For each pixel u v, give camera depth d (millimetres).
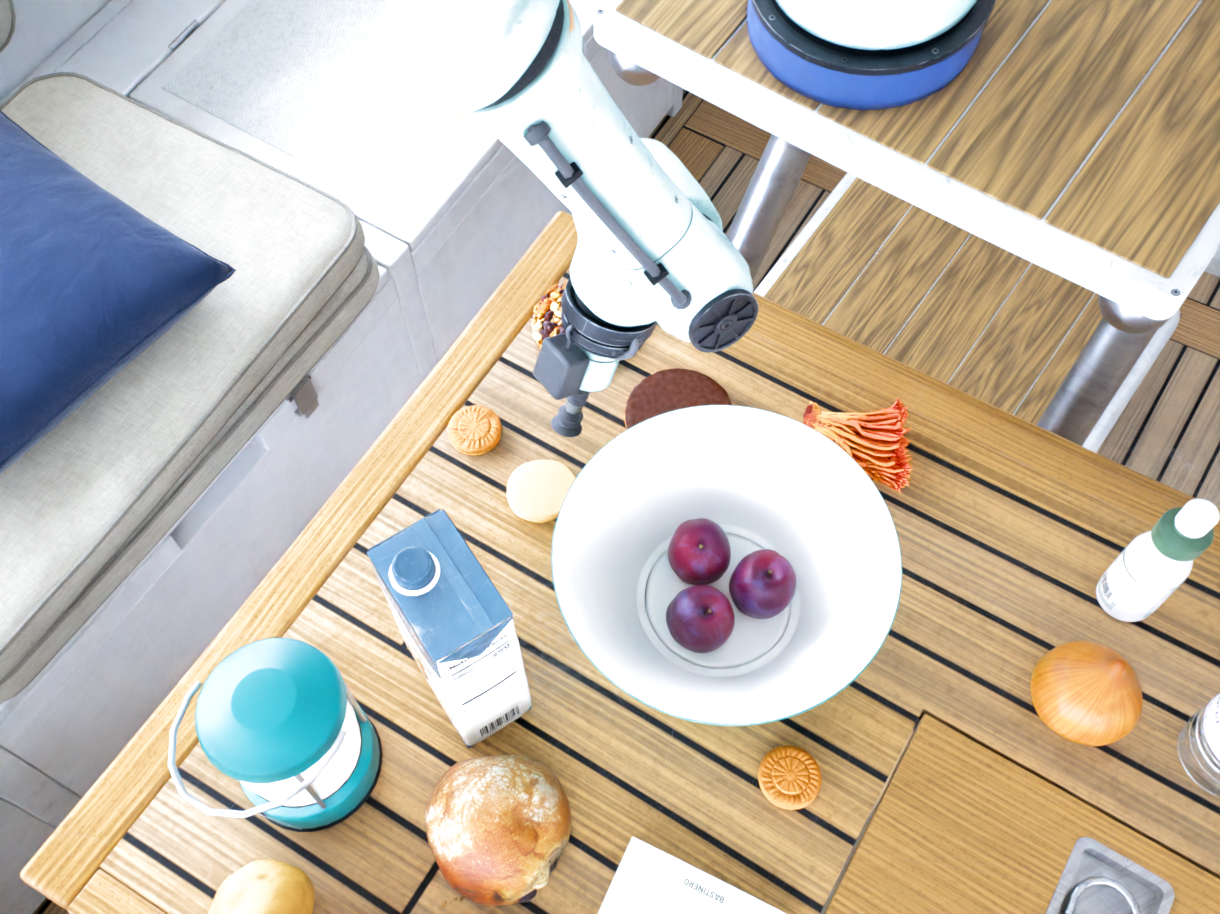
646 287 767
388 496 1058
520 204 1829
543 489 1042
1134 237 879
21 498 1304
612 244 727
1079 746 958
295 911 868
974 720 967
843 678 885
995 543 1033
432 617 803
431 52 588
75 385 1291
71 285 1288
